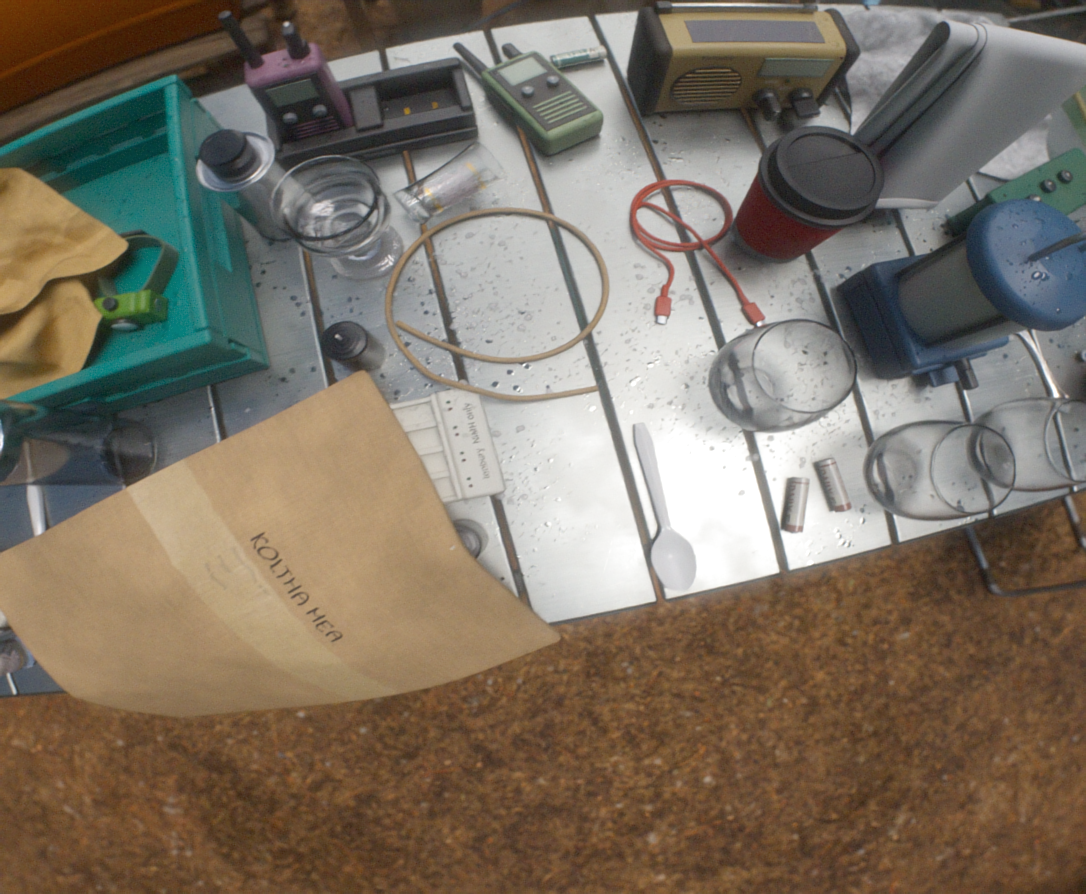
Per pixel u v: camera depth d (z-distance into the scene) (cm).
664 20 38.9
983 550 117.2
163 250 44.2
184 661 43.4
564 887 114.2
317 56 36.6
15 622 43.1
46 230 42.4
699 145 48.2
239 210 41.5
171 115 38.2
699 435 47.1
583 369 47.4
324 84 38.8
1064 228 29.8
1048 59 25.0
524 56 45.0
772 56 39.8
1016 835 113.9
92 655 43.2
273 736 115.7
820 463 46.0
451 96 47.0
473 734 115.8
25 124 82.8
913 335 41.8
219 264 41.6
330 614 44.2
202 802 115.0
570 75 48.5
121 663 43.5
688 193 48.0
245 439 43.8
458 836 114.8
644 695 116.1
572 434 47.2
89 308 42.2
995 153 35.4
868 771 115.2
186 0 72.5
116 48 77.9
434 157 48.1
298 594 43.8
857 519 46.9
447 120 45.0
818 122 48.3
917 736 115.5
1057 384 46.7
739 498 46.9
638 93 46.0
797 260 47.6
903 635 116.5
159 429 47.2
